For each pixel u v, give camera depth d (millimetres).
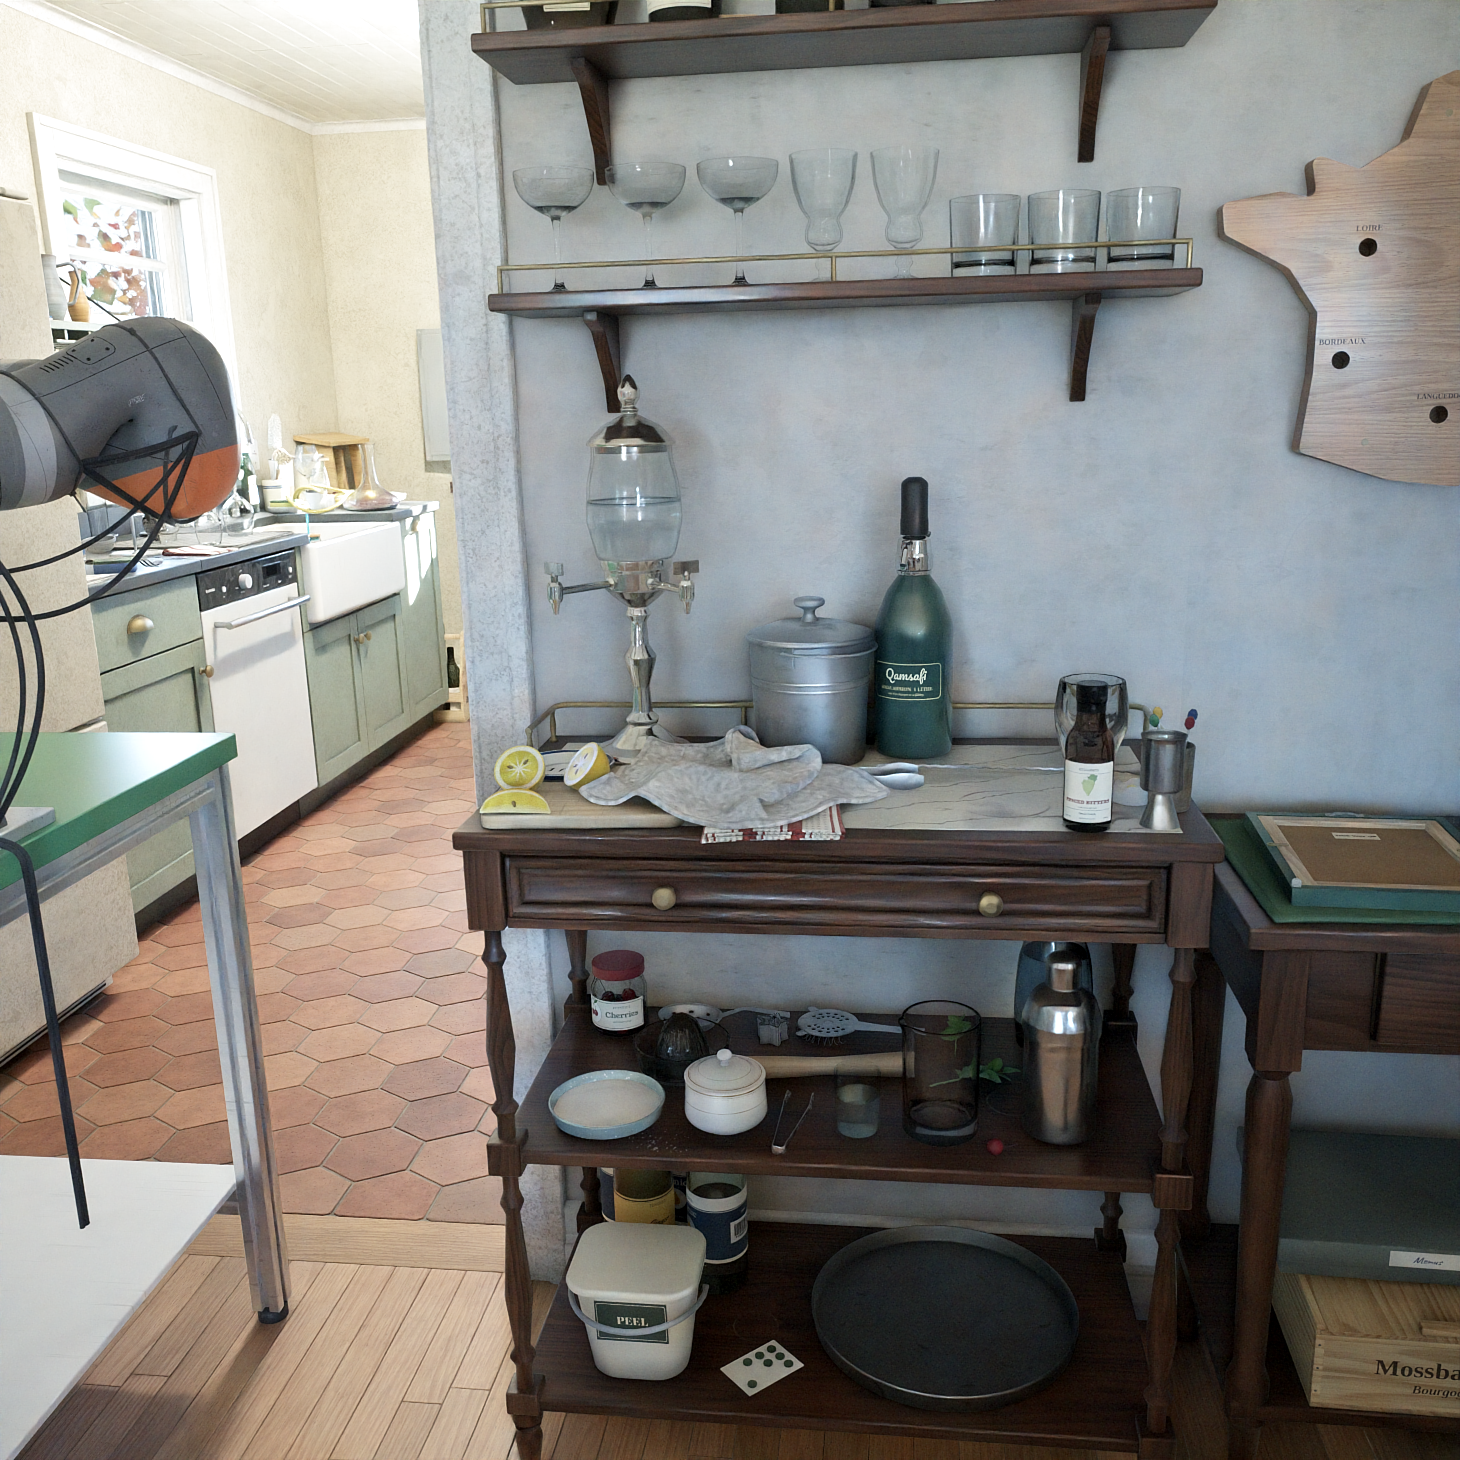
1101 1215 1947
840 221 1665
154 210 4761
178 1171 1971
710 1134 1584
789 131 1647
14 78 3816
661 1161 1540
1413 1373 1520
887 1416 1599
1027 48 1557
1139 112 1594
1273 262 1595
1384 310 1582
